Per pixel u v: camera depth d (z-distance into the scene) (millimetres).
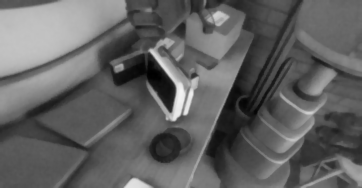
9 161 399
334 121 248
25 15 447
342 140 244
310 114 945
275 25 1369
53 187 382
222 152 1418
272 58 1229
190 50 768
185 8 432
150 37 440
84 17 536
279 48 1179
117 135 491
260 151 1150
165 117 554
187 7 435
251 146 1187
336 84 1536
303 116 948
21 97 453
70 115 474
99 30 583
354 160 255
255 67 1621
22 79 447
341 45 679
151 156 475
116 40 626
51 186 382
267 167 1198
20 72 458
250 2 1328
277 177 1367
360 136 236
